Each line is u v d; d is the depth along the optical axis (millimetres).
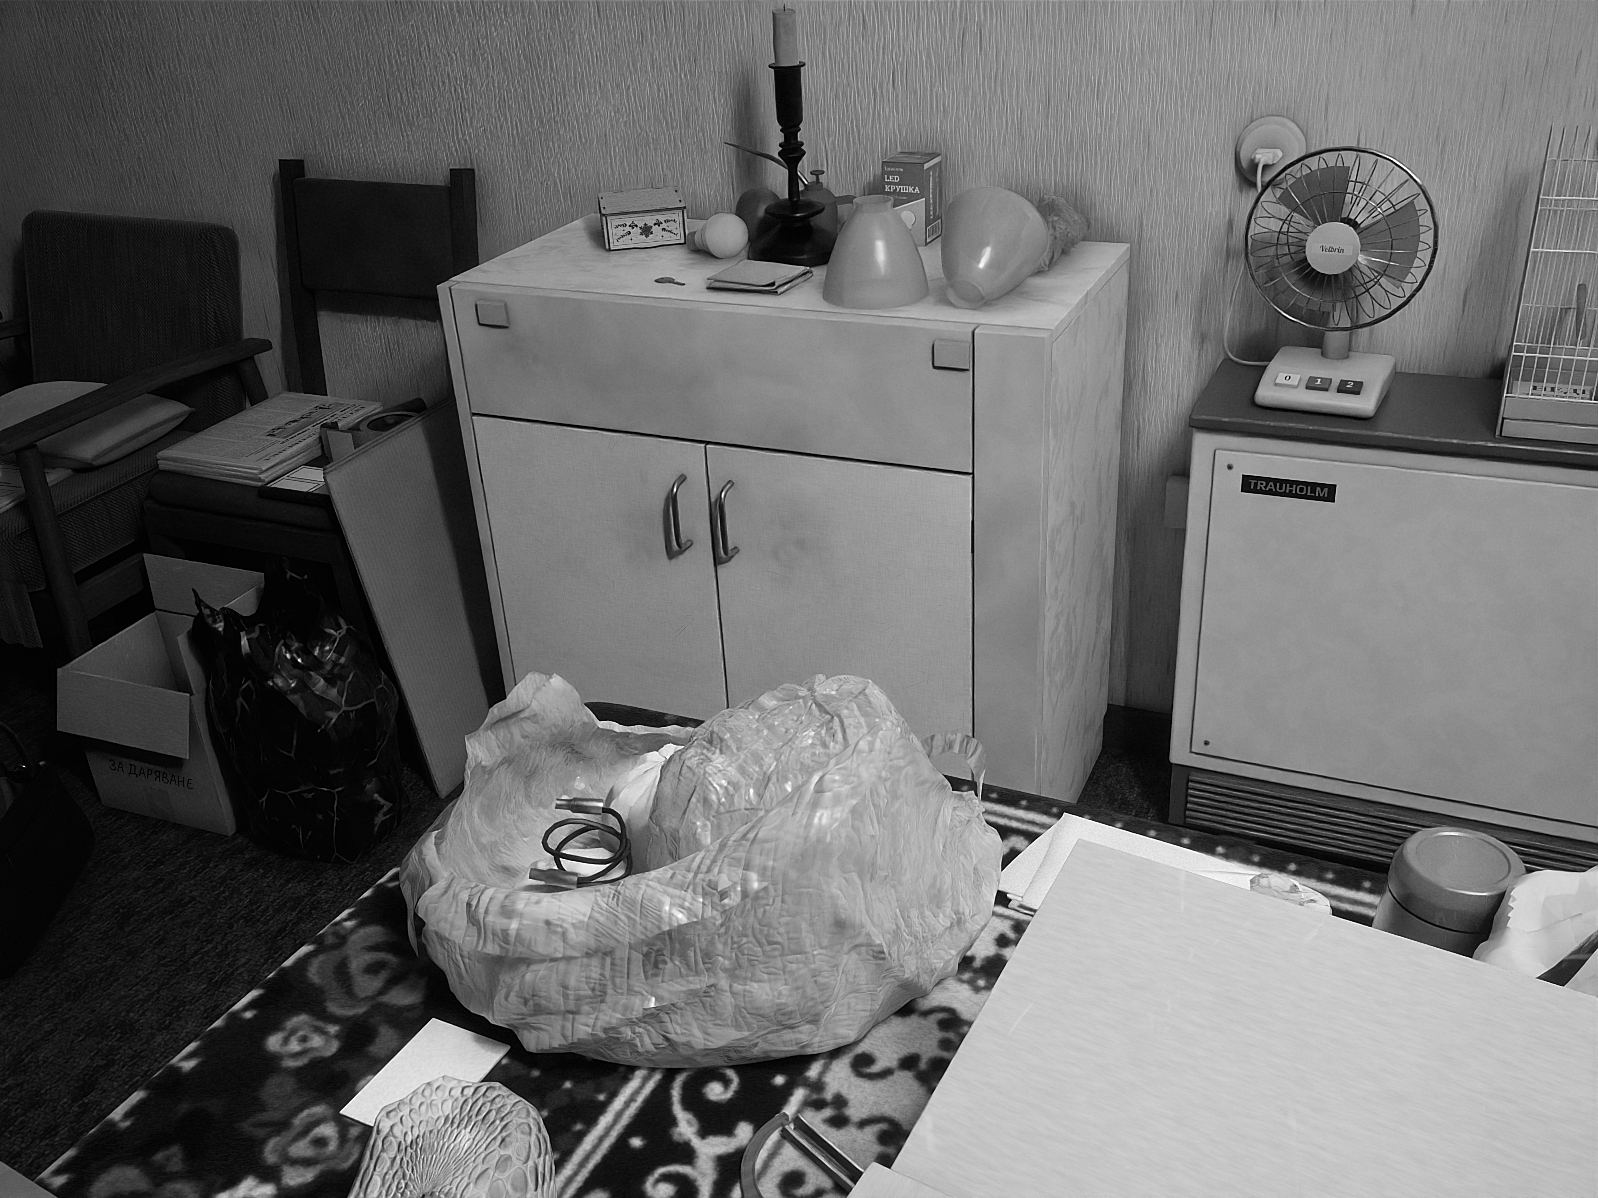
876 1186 550
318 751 2112
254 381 2621
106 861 2262
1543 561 1762
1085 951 627
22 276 2945
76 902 2179
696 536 2022
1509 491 1742
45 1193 570
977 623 1900
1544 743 1859
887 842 759
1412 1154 537
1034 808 971
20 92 2732
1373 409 1784
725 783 868
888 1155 741
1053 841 936
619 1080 794
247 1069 813
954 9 1990
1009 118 2023
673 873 750
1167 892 644
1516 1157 531
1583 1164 525
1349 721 1952
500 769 925
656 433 1973
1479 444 1726
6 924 2019
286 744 2099
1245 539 1898
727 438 1931
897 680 1992
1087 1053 589
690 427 1947
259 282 2702
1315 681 1946
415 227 2420
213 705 2158
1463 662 1855
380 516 2238
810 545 1952
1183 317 2046
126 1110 789
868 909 755
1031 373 1719
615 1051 782
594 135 2292
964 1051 598
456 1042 823
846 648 2003
